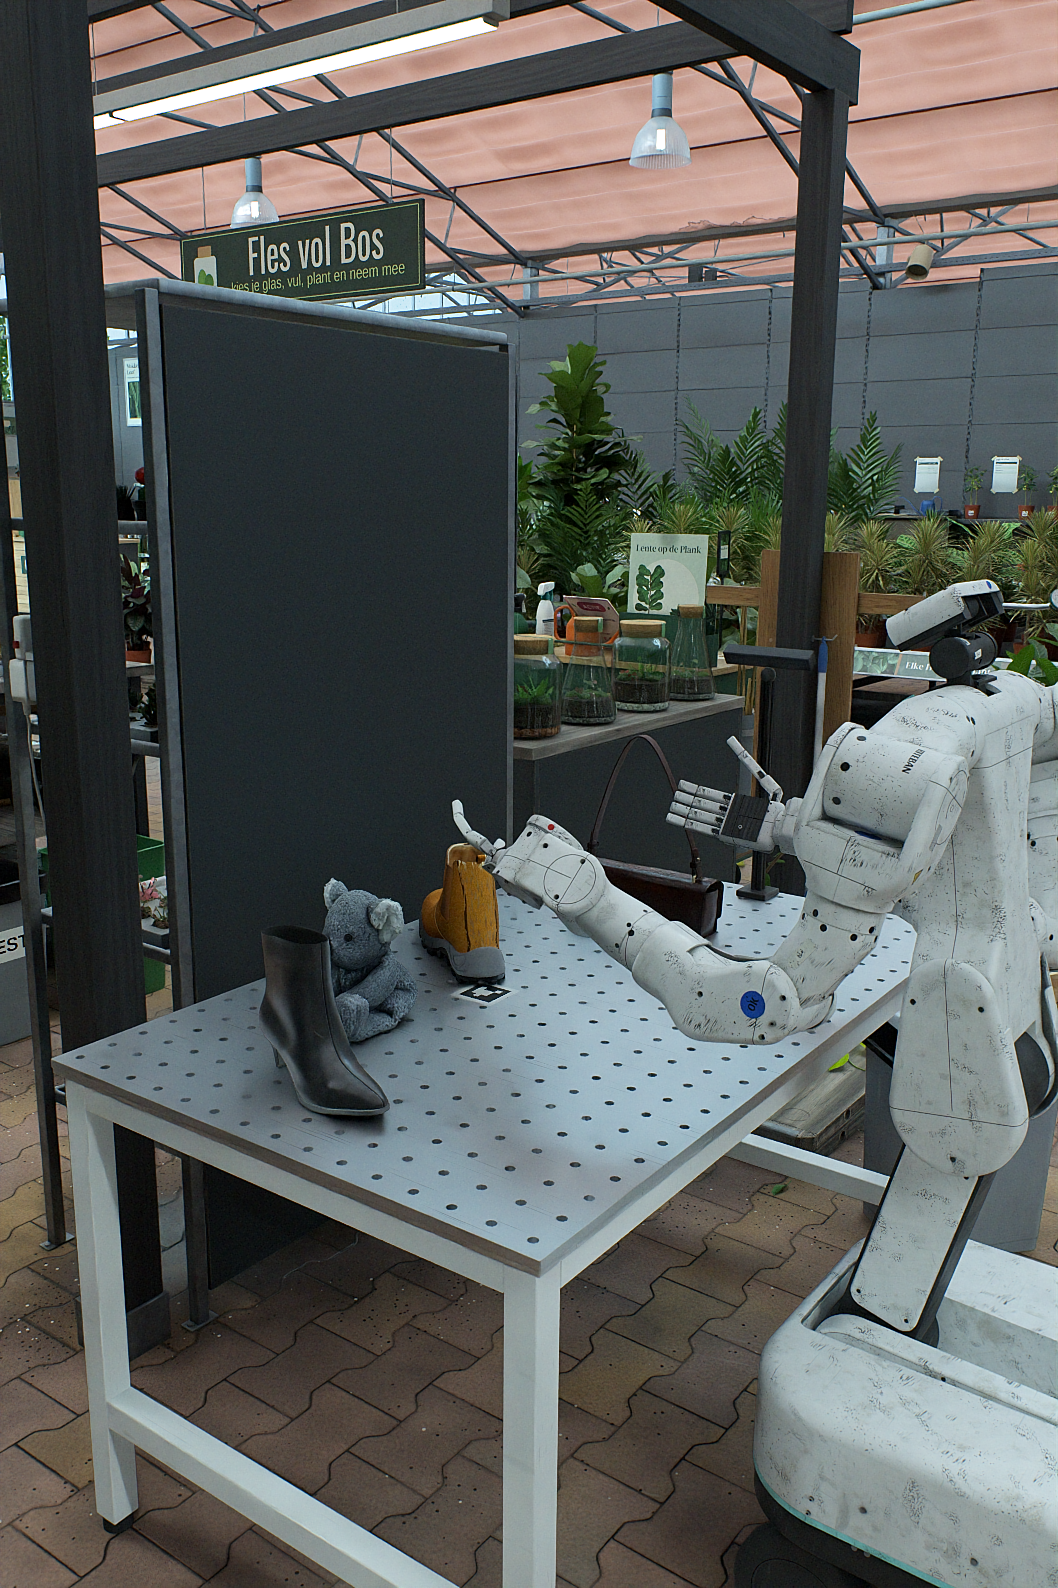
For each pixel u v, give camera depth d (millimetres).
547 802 3003
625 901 1590
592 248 13786
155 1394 2186
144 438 2035
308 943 1687
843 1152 3010
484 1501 1959
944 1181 1649
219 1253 2371
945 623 1526
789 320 12619
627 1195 1423
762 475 9386
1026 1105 1549
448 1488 1985
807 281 3838
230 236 5235
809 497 3948
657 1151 1514
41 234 1860
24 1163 2932
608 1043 1818
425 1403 2169
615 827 3253
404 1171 1465
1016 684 1631
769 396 12870
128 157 5485
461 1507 1948
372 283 4849
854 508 8821
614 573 7517
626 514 9250
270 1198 2456
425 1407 2160
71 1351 2294
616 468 9771
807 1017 1456
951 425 11891
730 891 2509
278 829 2343
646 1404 2171
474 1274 1368
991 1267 1893
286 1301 2440
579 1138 1543
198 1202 2318
